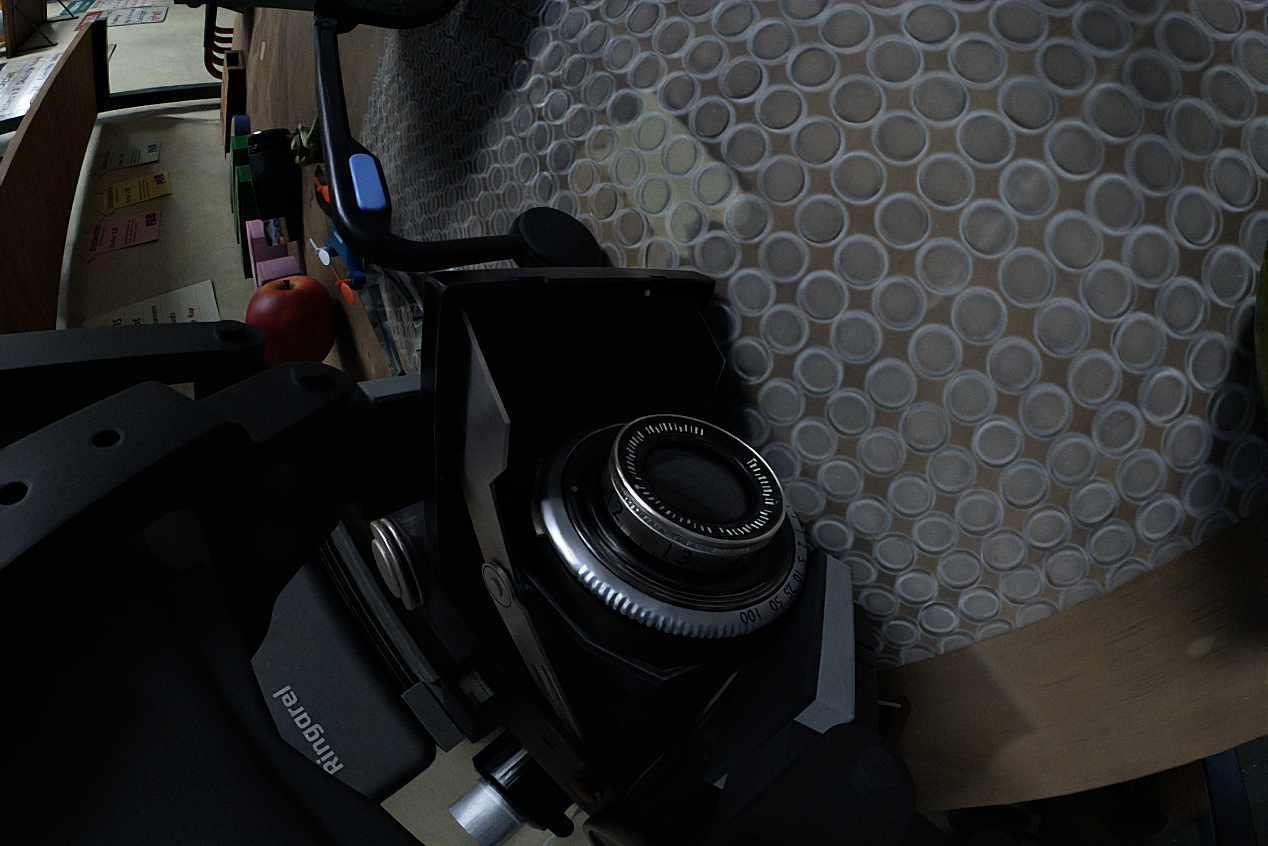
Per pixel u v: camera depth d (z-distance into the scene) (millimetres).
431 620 91
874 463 87
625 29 81
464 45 112
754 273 89
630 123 91
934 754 97
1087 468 58
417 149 147
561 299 67
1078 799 499
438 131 135
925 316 71
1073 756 67
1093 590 61
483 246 82
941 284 67
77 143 276
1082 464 58
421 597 86
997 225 57
